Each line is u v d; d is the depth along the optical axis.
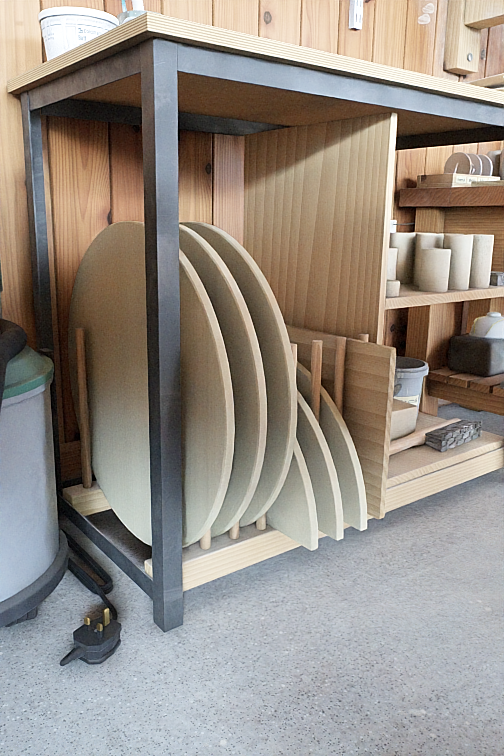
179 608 0.866
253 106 1.115
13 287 1.106
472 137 1.345
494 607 0.926
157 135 0.712
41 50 1.058
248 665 0.799
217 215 1.328
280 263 1.218
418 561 1.048
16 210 1.084
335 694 0.752
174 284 0.762
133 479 1.015
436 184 1.581
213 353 0.784
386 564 1.037
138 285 0.916
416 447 1.303
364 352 1.005
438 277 1.140
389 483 1.147
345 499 1.006
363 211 1.037
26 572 0.796
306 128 1.116
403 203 1.619
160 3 1.167
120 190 1.189
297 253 1.177
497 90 1.123
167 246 0.747
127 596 0.940
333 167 1.077
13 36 1.028
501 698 0.750
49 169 1.107
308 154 1.120
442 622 0.890
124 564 0.942
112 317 0.999
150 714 0.718
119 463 1.050
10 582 0.774
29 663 0.797
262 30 1.306
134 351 0.954
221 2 1.238
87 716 0.714
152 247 0.747
